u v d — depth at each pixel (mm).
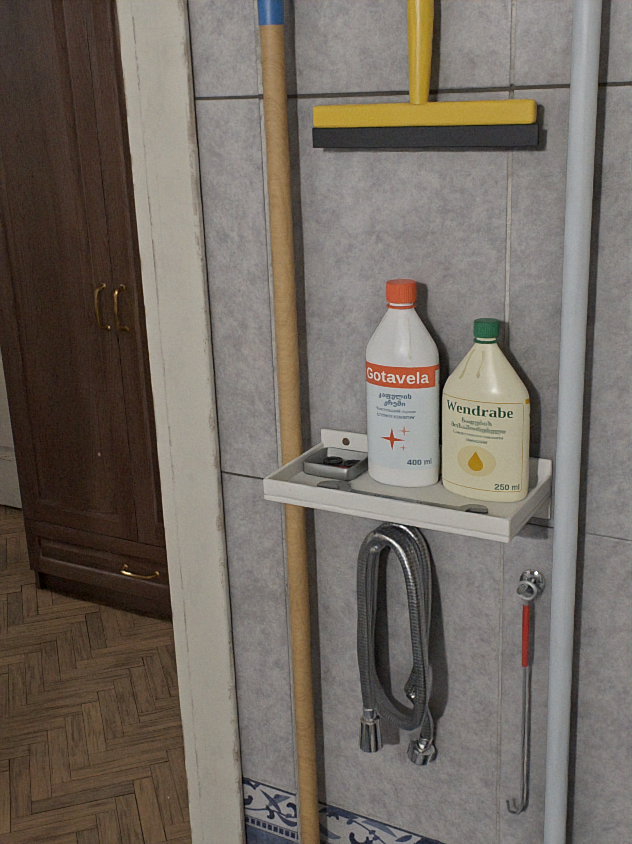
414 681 1119
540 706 1074
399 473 1009
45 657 3288
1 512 4436
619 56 858
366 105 944
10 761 2788
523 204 932
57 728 2923
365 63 965
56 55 2999
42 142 3116
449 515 919
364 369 1059
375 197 998
